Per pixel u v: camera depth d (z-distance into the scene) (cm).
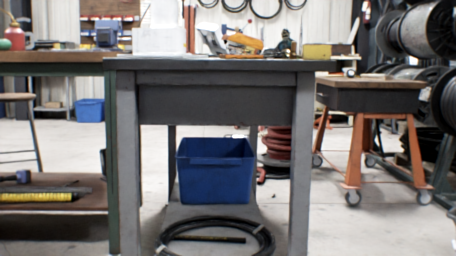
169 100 123.7
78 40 609.9
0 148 416.2
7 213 246.7
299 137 120.1
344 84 262.3
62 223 233.5
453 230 230.3
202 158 200.5
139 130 253.0
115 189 193.2
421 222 241.4
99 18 592.7
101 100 616.6
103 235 218.9
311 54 114.3
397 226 235.3
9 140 455.3
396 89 266.0
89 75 185.6
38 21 604.7
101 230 225.1
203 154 252.0
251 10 602.5
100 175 246.4
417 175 265.9
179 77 117.2
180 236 165.8
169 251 148.5
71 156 387.2
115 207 194.5
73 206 195.5
